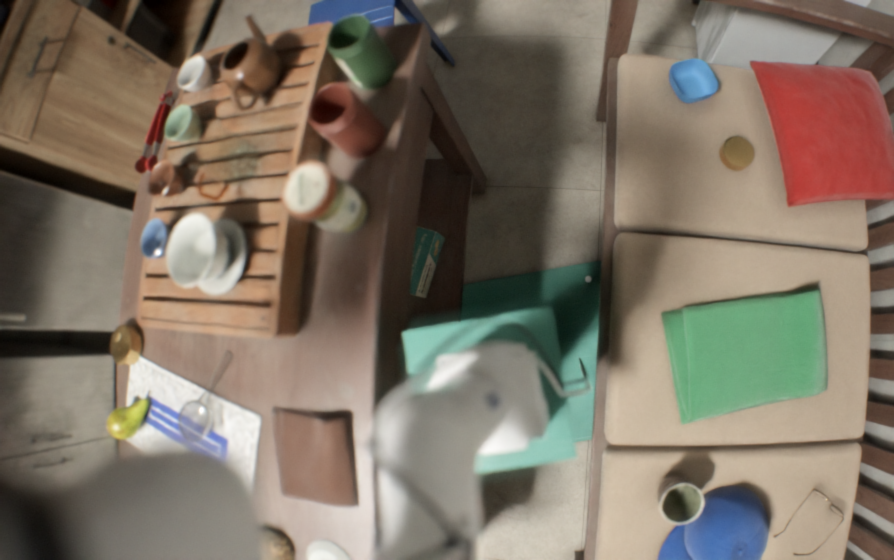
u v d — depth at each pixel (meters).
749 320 0.764
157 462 0.100
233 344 0.512
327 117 0.481
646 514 0.758
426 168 1.066
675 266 0.795
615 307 0.797
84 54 0.741
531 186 1.225
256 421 0.500
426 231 0.976
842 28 0.648
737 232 0.807
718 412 0.757
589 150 1.235
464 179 1.063
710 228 0.805
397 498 0.262
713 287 0.792
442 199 1.059
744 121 0.819
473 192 1.215
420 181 0.699
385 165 0.532
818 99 0.722
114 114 0.914
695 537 0.694
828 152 0.712
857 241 0.802
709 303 0.789
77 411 0.918
